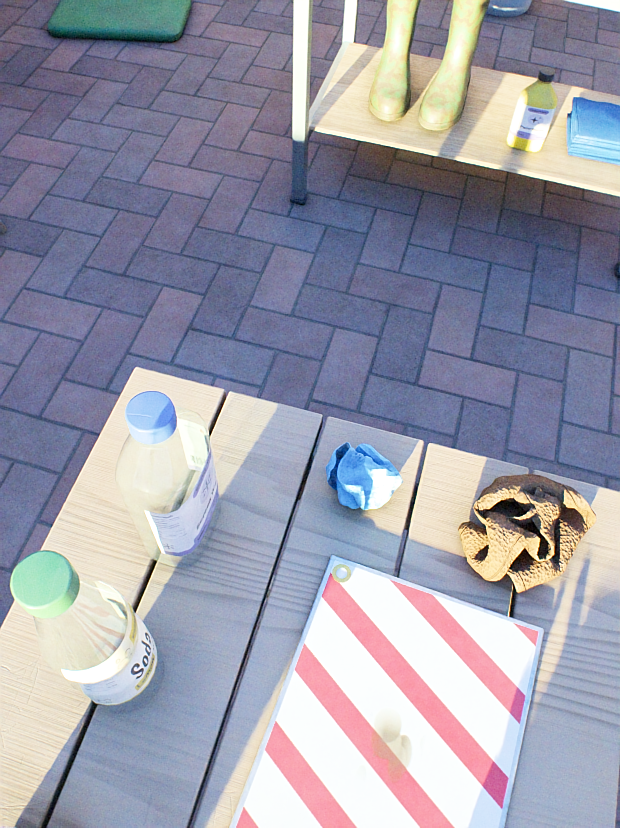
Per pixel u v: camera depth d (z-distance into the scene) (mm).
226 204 1802
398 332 1589
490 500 630
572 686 589
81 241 1717
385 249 1730
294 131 1630
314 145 1942
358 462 661
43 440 1413
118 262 1682
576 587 636
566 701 582
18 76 2092
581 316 1636
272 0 2369
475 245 1747
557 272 1706
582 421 1474
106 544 646
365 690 577
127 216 1768
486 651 597
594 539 662
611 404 1503
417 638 602
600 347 1584
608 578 642
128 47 2189
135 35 2190
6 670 582
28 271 1659
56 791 538
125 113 2000
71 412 1451
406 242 1748
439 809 530
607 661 601
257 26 2274
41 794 533
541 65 2207
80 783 538
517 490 631
